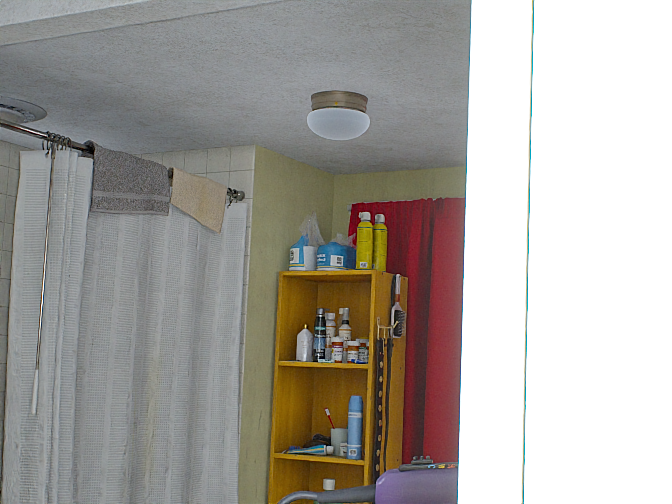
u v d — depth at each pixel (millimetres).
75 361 3100
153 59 2941
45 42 2832
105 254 3313
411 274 4117
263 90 3210
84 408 3239
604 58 132
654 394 124
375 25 2582
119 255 3346
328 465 4147
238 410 3841
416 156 4052
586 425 127
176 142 3986
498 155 142
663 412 123
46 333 3002
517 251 139
